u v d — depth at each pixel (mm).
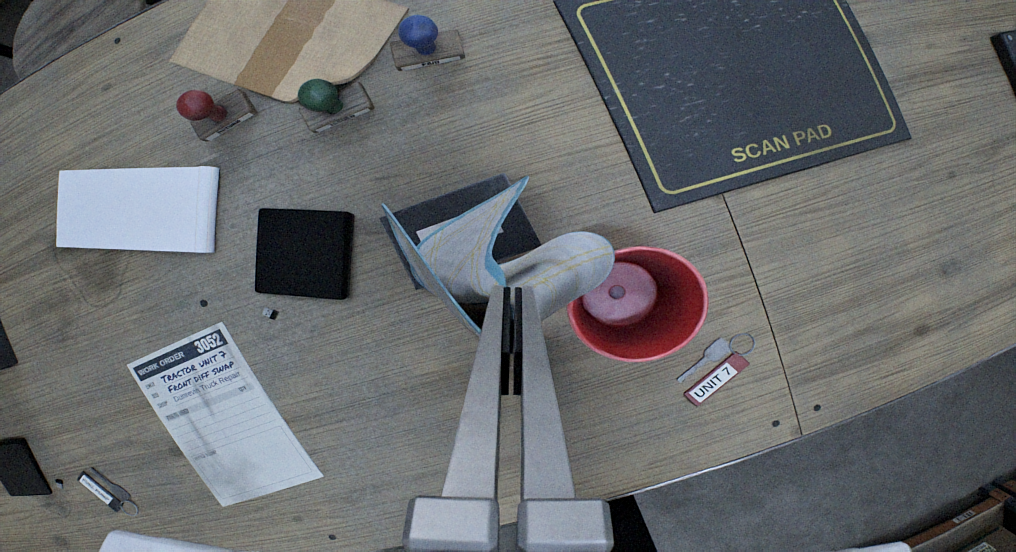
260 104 517
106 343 551
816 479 1508
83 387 559
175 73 516
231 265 535
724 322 522
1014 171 489
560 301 234
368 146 518
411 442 547
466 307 314
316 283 523
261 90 509
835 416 528
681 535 1542
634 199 513
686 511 1533
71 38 807
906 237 505
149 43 514
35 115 527
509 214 501
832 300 515
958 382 1458
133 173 520
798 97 492
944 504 1504
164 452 562
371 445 549
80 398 560
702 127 500
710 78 494
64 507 581
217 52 508
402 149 517
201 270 537
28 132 529
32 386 563
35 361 559
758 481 1515
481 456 105
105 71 519
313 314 537
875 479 1502
